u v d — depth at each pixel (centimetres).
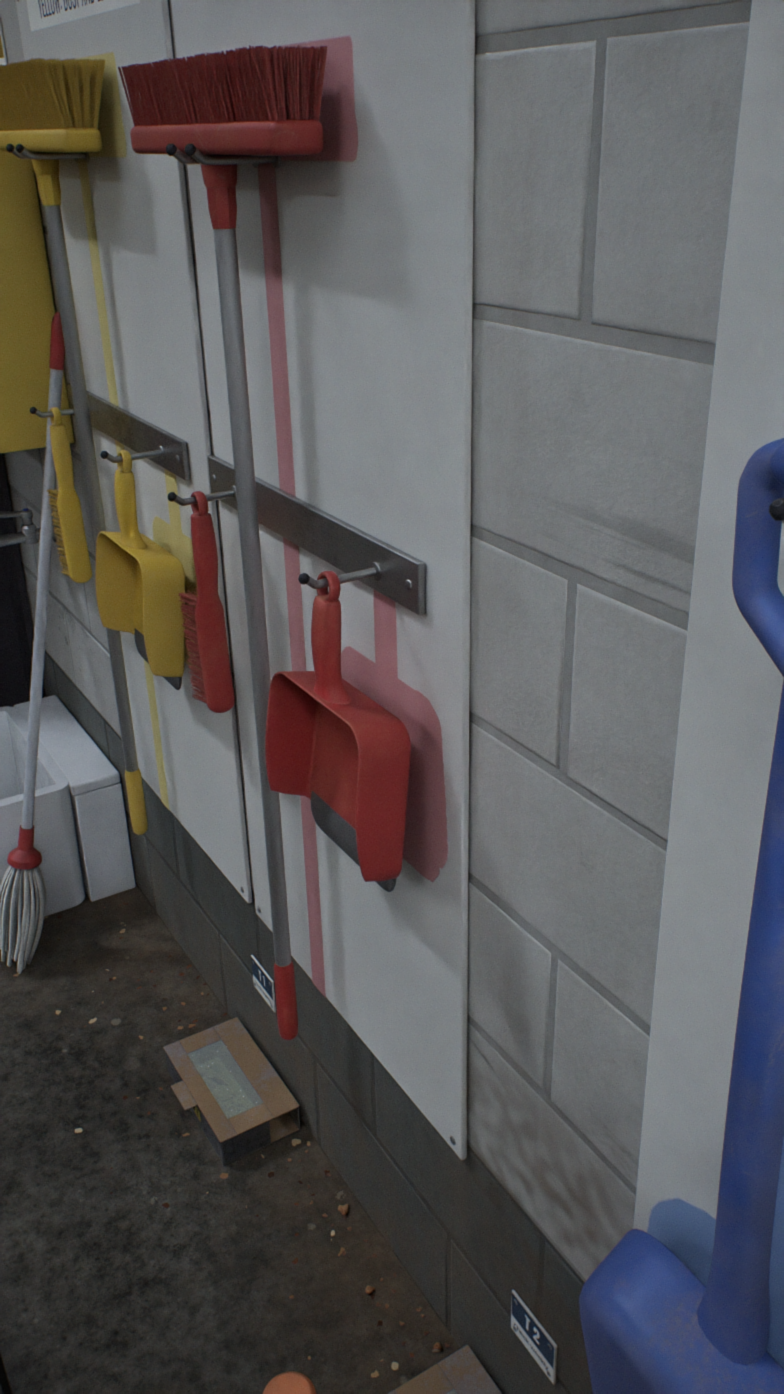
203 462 171.9
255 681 156.2
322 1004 187.9
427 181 106.8
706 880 96.8
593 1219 129.3
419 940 147.7
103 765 268.7
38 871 250.6
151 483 194.6
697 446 87.4
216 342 157.0
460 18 97.4
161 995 244.3
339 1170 200.3
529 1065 133.2
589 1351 112.0
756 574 73.4
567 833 115.0
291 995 179.3
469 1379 162.3
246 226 140.7
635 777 103.2
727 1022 99.0
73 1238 191.4
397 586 127.9
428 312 111.7
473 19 97.0
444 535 118.9
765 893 78.3
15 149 181.4
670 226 84.4
